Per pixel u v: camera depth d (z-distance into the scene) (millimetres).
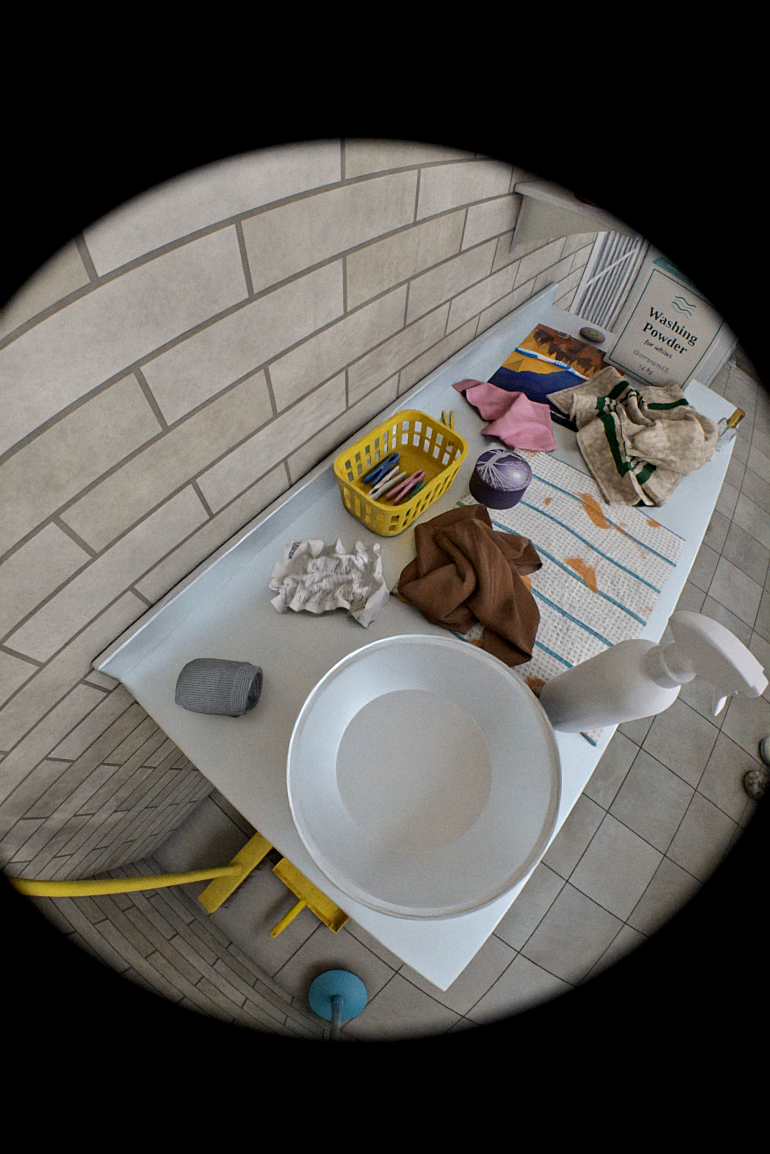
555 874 1064
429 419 546
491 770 415
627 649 309
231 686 405
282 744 429
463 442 525
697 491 594
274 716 442
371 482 585
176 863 1073
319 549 524
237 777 414
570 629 488
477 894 304
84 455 279
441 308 533
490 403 657
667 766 1189
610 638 481
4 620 300
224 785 410
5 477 239
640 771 1186
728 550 1560
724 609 1437
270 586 495
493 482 533
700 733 1232
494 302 647
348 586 498
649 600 505
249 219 255
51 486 271
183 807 1033
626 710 307
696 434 550
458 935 349
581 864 1073
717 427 576
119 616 415
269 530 520
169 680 458
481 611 470
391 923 355
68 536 308
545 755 354
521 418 613
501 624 462
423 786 408
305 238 302
